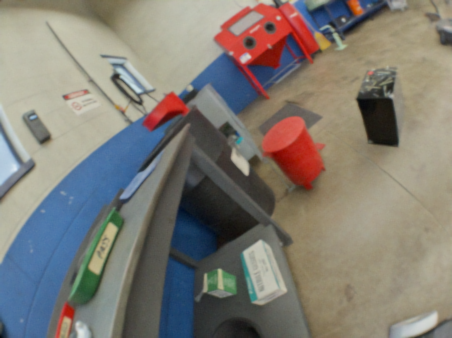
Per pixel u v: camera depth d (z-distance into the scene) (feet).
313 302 2.012
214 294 2.185
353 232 2.324
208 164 2.116
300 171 3.314
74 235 1.624
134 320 0.386
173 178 1.214
